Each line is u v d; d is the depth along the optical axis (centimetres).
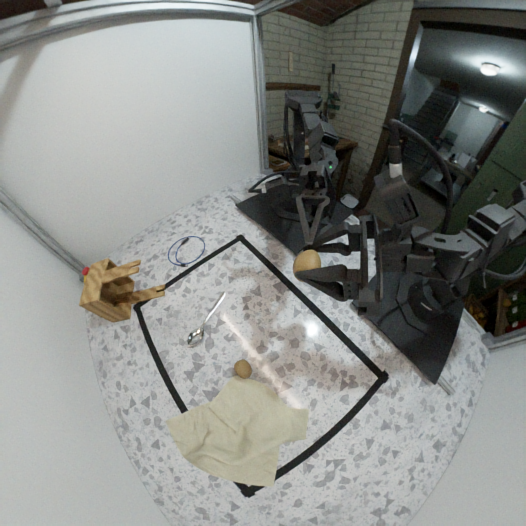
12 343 15.5
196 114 52.6
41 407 14.6
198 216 75.5
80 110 25.1
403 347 37.9
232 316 49.3
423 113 271.0
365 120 122.0
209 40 30.4
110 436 25.7
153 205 69.6
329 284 21.7
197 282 56.1
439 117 243.0
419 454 21.9
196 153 65.9
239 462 24.2
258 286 54.3
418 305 40.0
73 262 52.0
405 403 31.3
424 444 23.2
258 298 52.1
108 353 42.1
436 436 23.4
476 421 20.3
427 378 33.7
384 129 113.9
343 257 59.0
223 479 24.5
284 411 34.3
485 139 225.5
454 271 13.5
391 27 41.9
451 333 37.2
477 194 75.5
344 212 69.0
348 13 48.7
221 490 22.6
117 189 53.2
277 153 124.8
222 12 22.5
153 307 51.4
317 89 121.2
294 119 44.5
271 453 28.5
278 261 59.2
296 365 41.0
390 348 40.6
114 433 27.6
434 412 27.6
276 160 116.4
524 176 37.9
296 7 44.7
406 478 19.0
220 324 48.0
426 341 37.6
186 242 66.7
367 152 145.0
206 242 65.9
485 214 10.5
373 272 54.9
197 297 53.0
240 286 54.6
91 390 31.5
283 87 105.6
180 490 21.5
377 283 18.4
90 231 54.3
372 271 55.2
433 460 19.6
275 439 27.8
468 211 89.1
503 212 9.2
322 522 16.1
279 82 101.7
